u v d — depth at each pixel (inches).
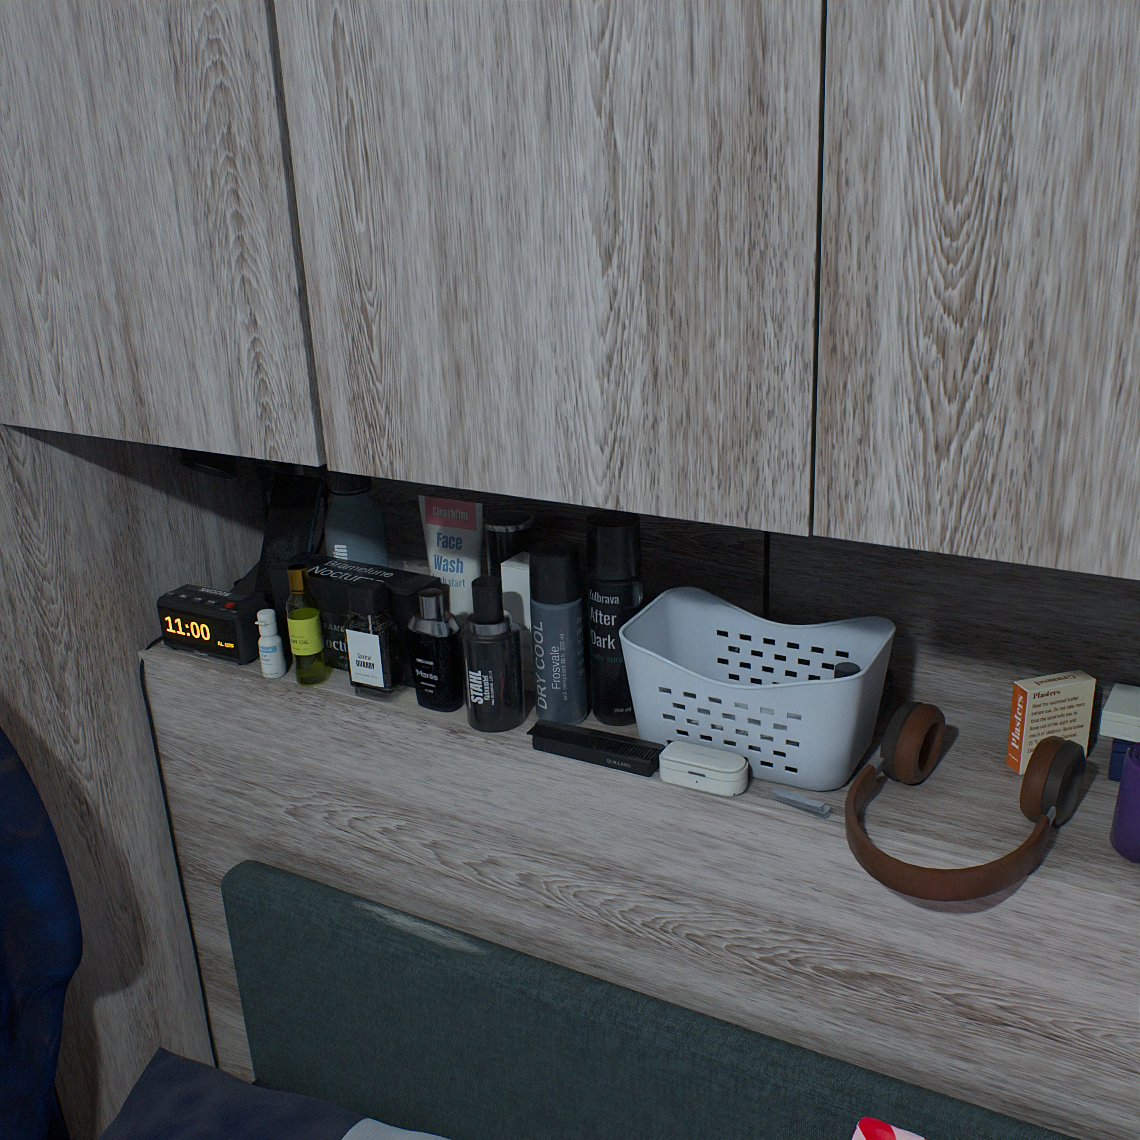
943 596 45.78
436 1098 51.71
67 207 42.11
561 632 45.98
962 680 46.52
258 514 61.40
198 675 54.18
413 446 38.06
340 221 36.57
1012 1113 40.70
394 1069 52.48
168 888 59.71
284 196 37.30
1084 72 25.70
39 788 52.26
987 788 42.16
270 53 35.83
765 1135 43.06
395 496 57.44
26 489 49.61
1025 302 27.84
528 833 47.41
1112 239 26.51
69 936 49.94
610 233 32.37
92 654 53.71
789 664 46.60
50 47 40.03
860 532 31.70
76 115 40.46
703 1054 43.50
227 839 57.18
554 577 45.21
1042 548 29.51
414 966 49.48
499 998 47.57
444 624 47.69
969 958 39.53
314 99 35.57
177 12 36.97
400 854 51.50
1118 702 41.91
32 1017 51.06
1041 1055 39.40
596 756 44.61
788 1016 44.06
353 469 39.60
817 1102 41.46
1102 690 43.97
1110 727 41.50
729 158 30.11
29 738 51.46
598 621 46.03
